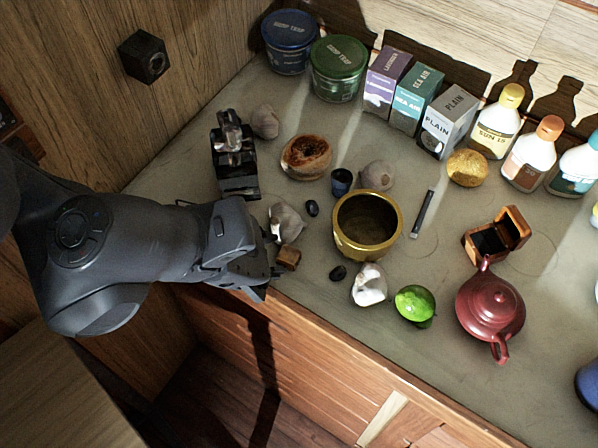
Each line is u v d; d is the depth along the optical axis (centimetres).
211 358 162.9
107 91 76.7
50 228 49.3
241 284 68.0
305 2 104.0
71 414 76.4
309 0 103.0
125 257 49.3
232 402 156.4
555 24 80.1
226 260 59.9
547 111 92.5
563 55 83.1
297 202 90.3
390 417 102.9
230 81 104.2
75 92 71.5
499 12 82.6
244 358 136.4
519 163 87.8
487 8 83.3
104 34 70.9
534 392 74.8
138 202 51.9
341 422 126.0
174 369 158.7
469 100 88.4
